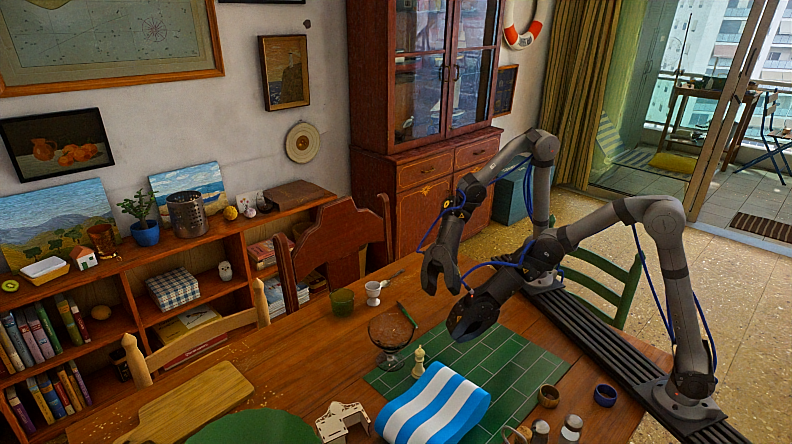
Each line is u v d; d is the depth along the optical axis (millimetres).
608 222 856
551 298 1292
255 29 1939
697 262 2967
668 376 1017
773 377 2048
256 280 1195
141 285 1950
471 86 2934
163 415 928
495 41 2664
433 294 1134
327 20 2174
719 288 2694
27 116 1472
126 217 1829
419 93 2783
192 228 1814
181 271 1981
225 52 1882
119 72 1630
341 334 1183
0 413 1739
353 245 1475
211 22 1783
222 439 774
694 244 3193
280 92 2115
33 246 1587
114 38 1583
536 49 3628
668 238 796
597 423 942
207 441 761
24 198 1549
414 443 820
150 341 2036
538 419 857
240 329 2193
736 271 2872
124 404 969
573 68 3522
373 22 2093
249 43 1941
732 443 880
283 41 2027
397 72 2384
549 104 3747
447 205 1175
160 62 1714
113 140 1699
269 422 796
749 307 2527
